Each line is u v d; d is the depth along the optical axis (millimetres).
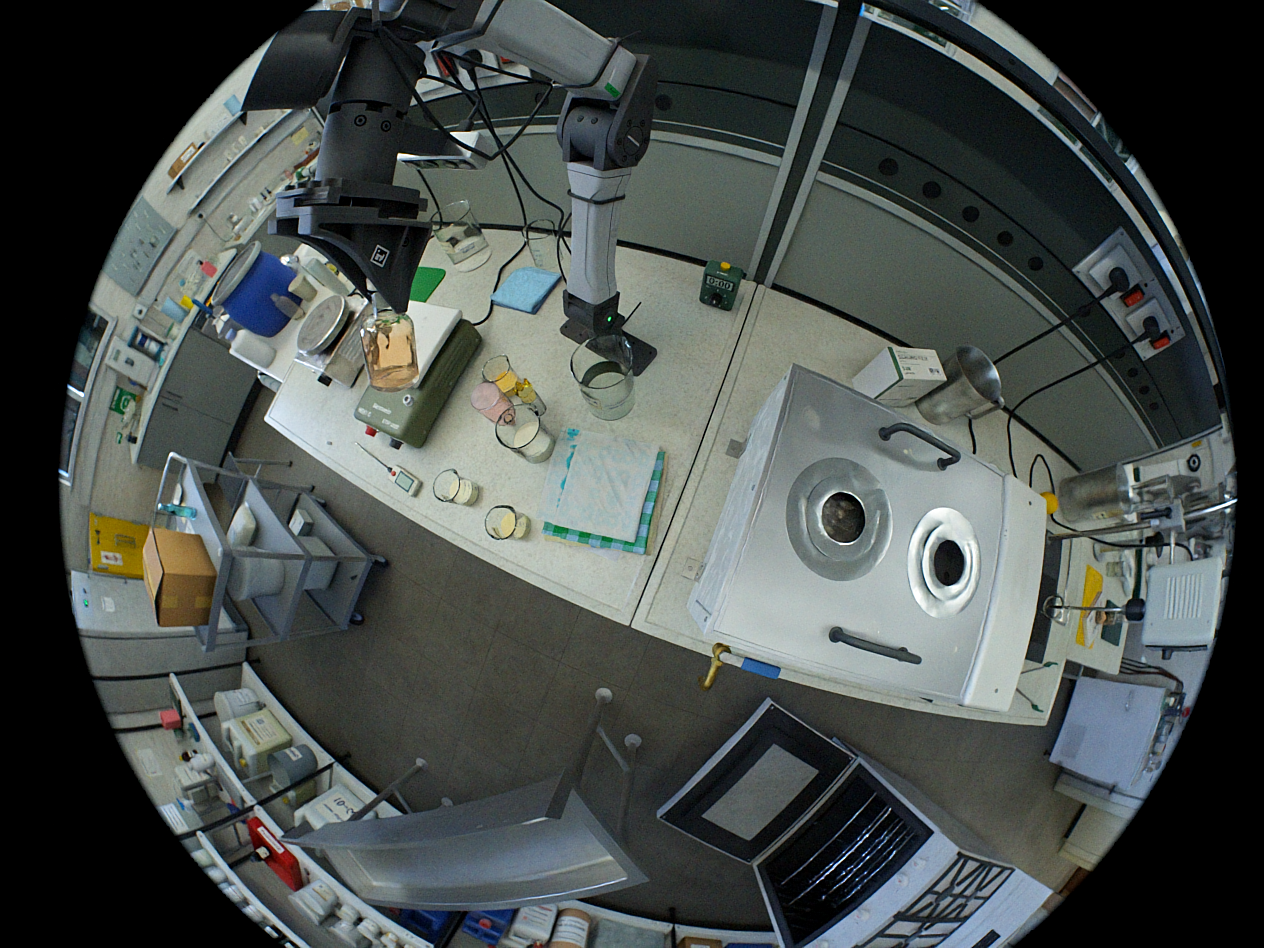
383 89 80
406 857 571
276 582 856
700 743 1222
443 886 542
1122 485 359
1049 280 266
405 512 540
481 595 1373
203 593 502
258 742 811
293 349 652
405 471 545
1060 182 132
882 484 334
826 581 314
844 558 314
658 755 1214
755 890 998
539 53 126
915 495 330
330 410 597
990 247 300
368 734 1204
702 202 494
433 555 1412
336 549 1271
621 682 1290
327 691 1246
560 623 1347
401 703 1253
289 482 1511
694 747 1219
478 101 149
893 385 473
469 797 1150
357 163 106
